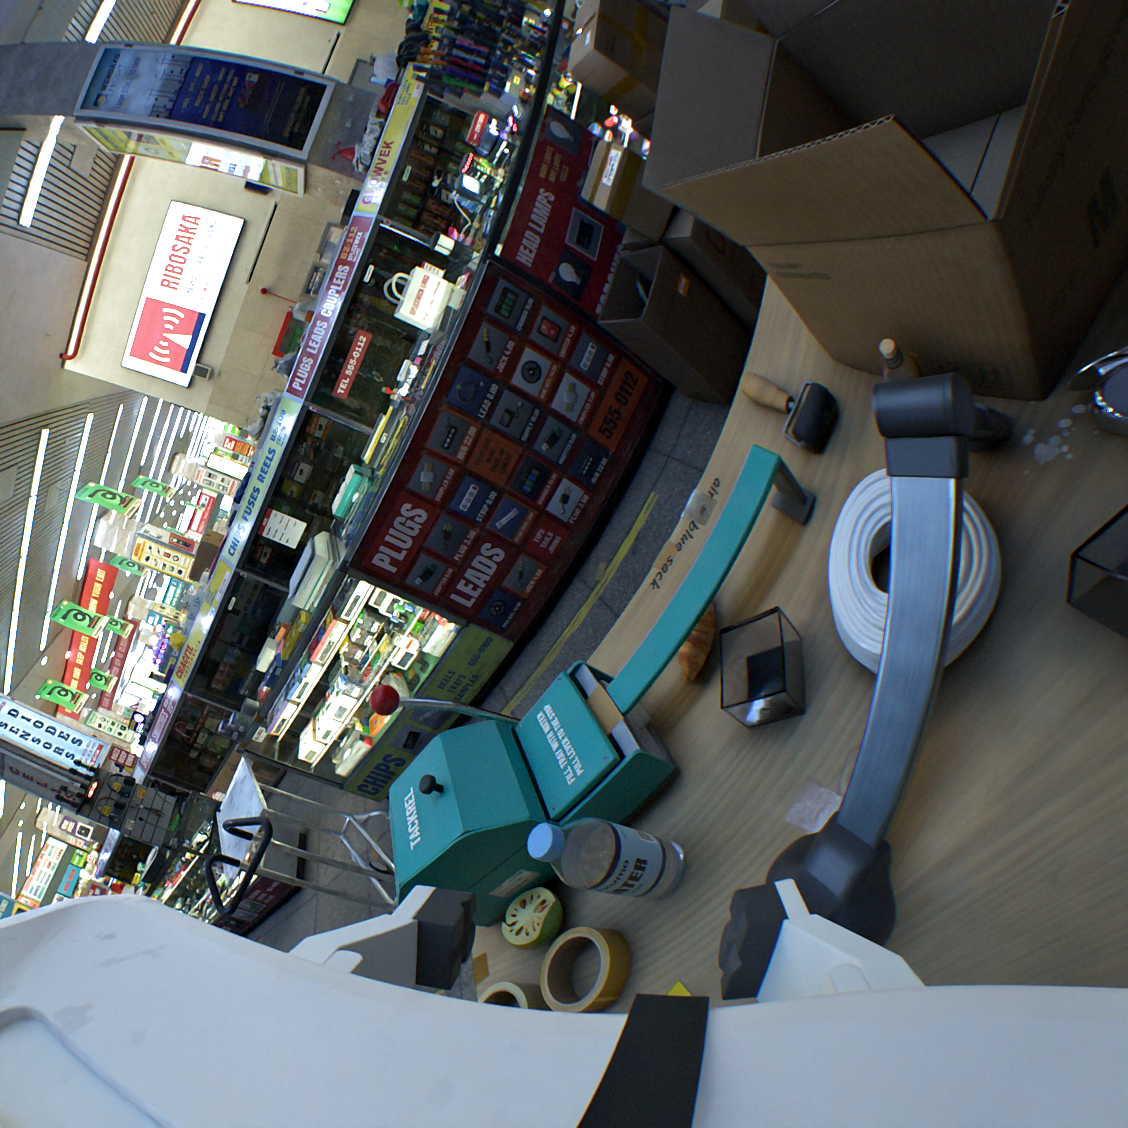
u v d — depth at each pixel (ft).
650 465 4.153
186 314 20.384
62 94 8.200
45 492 28.576
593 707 1.368
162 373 21.982
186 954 0.231
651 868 0.862
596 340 3.861
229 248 18.499
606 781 1.155
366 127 7.183
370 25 11.031
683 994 0.601
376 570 5.875
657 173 0.624
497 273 3.896
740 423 1.041
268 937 10.003
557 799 1.301
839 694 0.481
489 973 1.492
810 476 0.673
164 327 20.879
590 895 1.232
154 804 10.881
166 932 0.257
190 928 0.261
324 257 9.825
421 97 5.694
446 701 1.806
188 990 0.198
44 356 20.775
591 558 5.010
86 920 0.275
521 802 1.355
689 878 0.842
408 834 1.694
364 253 7.786
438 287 4.989
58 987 0.205
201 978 0.207
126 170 17.125
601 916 1.128
